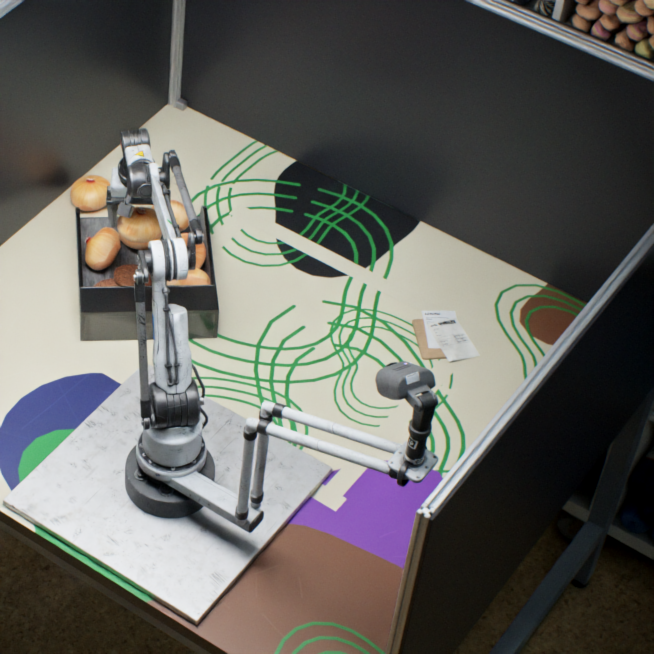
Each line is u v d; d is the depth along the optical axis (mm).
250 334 3482
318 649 3001
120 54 3667
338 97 3644
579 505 3991
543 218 3502
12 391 3368
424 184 3641
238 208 3722
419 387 2671
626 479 3848
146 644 3883
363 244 3659
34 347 3445
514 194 3511
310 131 3750
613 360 2975
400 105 3555
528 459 2784
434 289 3577
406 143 3605
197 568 3088
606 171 3341
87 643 3880
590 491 4018
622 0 3169
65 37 3462
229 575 3080
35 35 3370
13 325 3482
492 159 3492
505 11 3247
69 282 3565
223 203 3731
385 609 3058
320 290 3567
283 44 3651
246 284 3573
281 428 2837
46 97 3507
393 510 3202
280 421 3335
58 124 3593
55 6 3381
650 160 3265
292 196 3751
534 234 3541
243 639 3010
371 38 3498
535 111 3359
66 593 3967
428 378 2675
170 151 3133
